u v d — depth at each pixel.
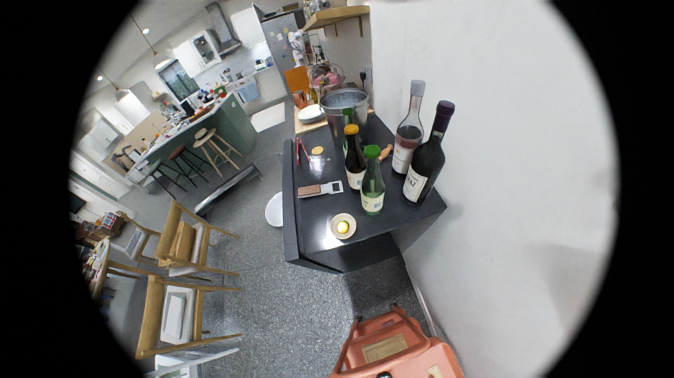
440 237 0.510
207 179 2.133
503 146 0.204
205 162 2.078
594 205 0.076
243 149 2.253
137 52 1.337
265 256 1.264
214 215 1.645
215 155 2.141
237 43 2.204
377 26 0.420
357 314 0.914
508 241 0.227
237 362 0.720
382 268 1.083
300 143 0.688
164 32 1.439
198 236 0.967
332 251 0.413
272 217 1.458
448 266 0.485
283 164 0.634
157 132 2.081
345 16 0.449
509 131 0.183
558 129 0.107
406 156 0.401
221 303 1.019
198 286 0.743
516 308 0.198
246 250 1.319
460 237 0.392
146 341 0.283
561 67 0.077
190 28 1.739
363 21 0.486
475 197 0.306
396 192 0.466
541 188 0.150
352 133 0.306
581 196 0.092
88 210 1.288
